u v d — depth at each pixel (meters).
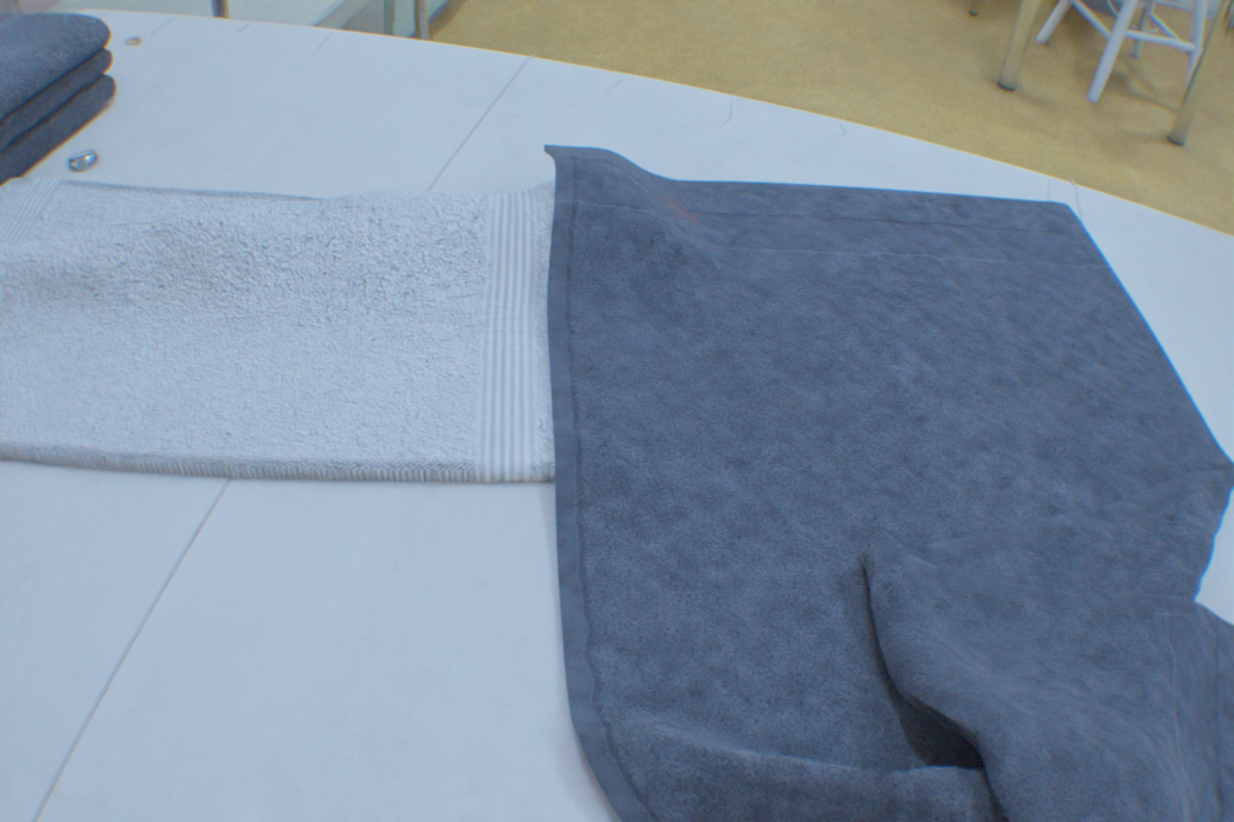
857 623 0.390
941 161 0.640
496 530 0.413
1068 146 1.975
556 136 0.618
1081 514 0.431
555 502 0.418
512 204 0.518
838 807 0.317
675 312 0.501
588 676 0.366
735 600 0.394
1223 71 2.463
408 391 0.454
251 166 0.578
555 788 0.339
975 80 2.134
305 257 0.488
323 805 0.326
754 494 0.431
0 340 0.454
